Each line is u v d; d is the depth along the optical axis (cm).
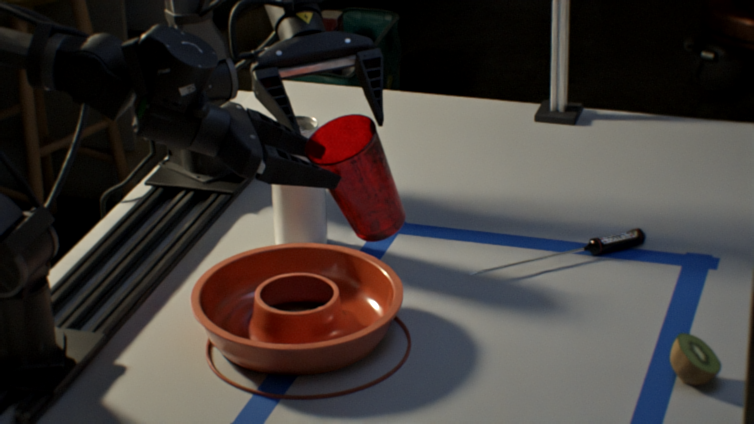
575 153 249.8
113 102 178.6
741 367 196.9
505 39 516.8
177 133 178.9
